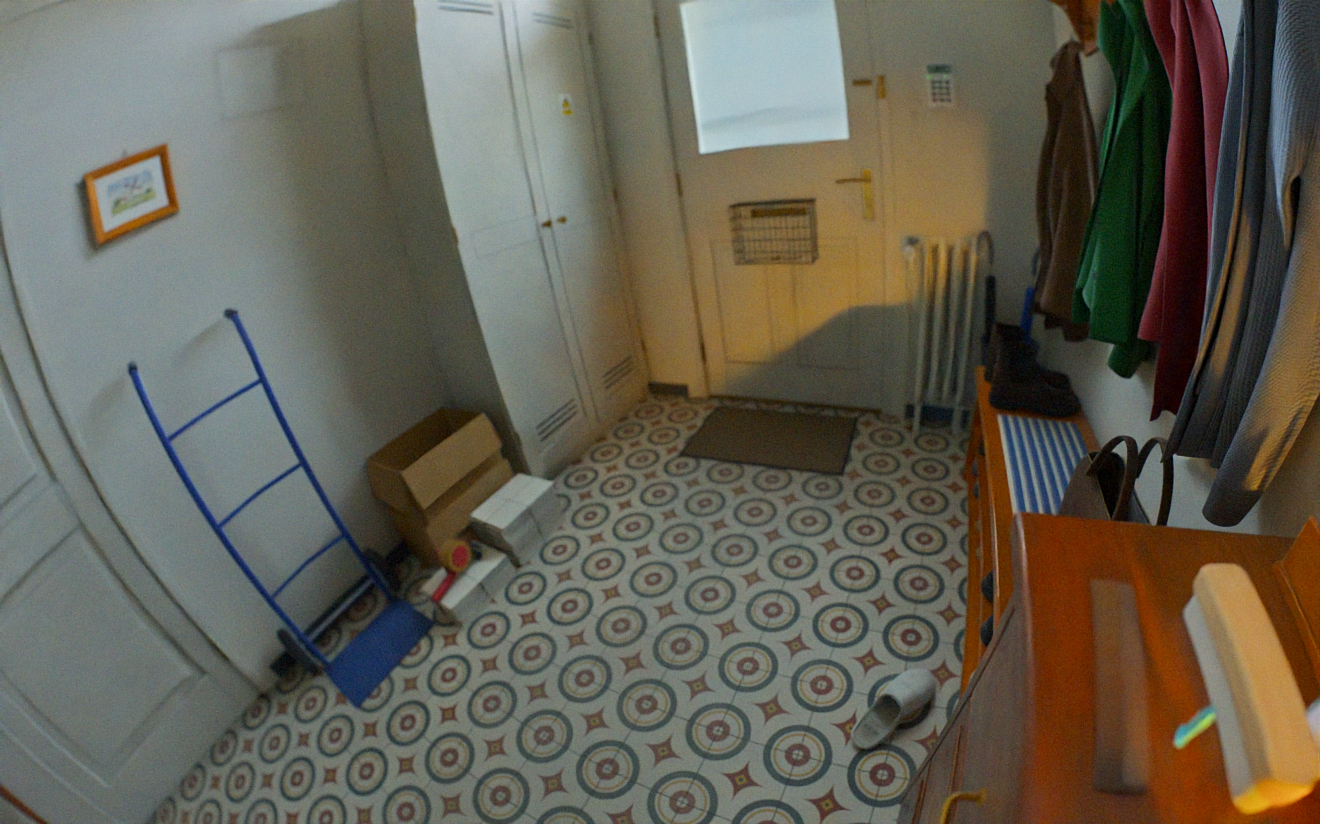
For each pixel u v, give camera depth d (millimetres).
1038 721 217
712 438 2148
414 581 1519
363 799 781
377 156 1286
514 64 1372
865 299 1942
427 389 1696
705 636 1247
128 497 653
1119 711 199
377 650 1224
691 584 1424
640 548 1591
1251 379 315
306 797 742
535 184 1627
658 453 2105
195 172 708
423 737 973
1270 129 195
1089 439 1022
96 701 429
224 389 946
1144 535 316
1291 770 84
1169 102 471
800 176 1774
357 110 1151
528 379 1775
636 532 1665
